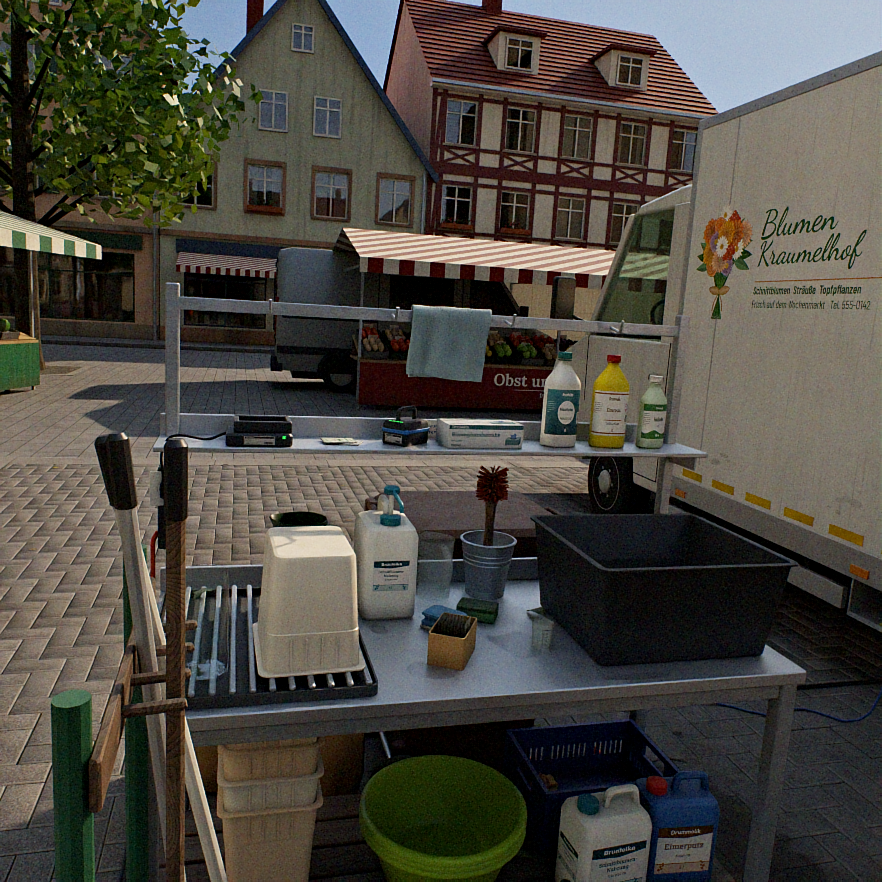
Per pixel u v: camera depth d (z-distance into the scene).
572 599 1.744
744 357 4.069
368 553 1.767
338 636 1.471
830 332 3.481
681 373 2.123
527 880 1.845
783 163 3.799
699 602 1.645
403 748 2.354
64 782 0.771
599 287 11.159
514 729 2.188
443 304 13.701
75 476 6.341
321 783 2.164
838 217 3.444
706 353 4.399
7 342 10.729
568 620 1.779
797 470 3.672
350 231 11.824
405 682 1.513
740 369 4.099
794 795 2.559
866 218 3.290
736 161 4.159
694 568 1.601
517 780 2.116
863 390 3.292
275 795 1.584
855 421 3.332
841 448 3.407
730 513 4.158
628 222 5.476
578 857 1.722
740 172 4.124
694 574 1.620
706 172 4.425
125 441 0.974
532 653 1.678
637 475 5.291
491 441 1.906
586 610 1.673
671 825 1.796
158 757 1.055
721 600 1.658
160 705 0.926
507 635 1.764
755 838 1.754
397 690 1.480
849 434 3.364
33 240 9.714
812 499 3.574
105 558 4.436
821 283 3.539
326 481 6.707
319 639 1.460
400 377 11.568
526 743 2.197
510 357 12.099
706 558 1.972
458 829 1.953
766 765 1.722
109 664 3.175
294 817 1.603
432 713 1.480
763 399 3.917
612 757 2.281
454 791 1.981
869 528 3.250
